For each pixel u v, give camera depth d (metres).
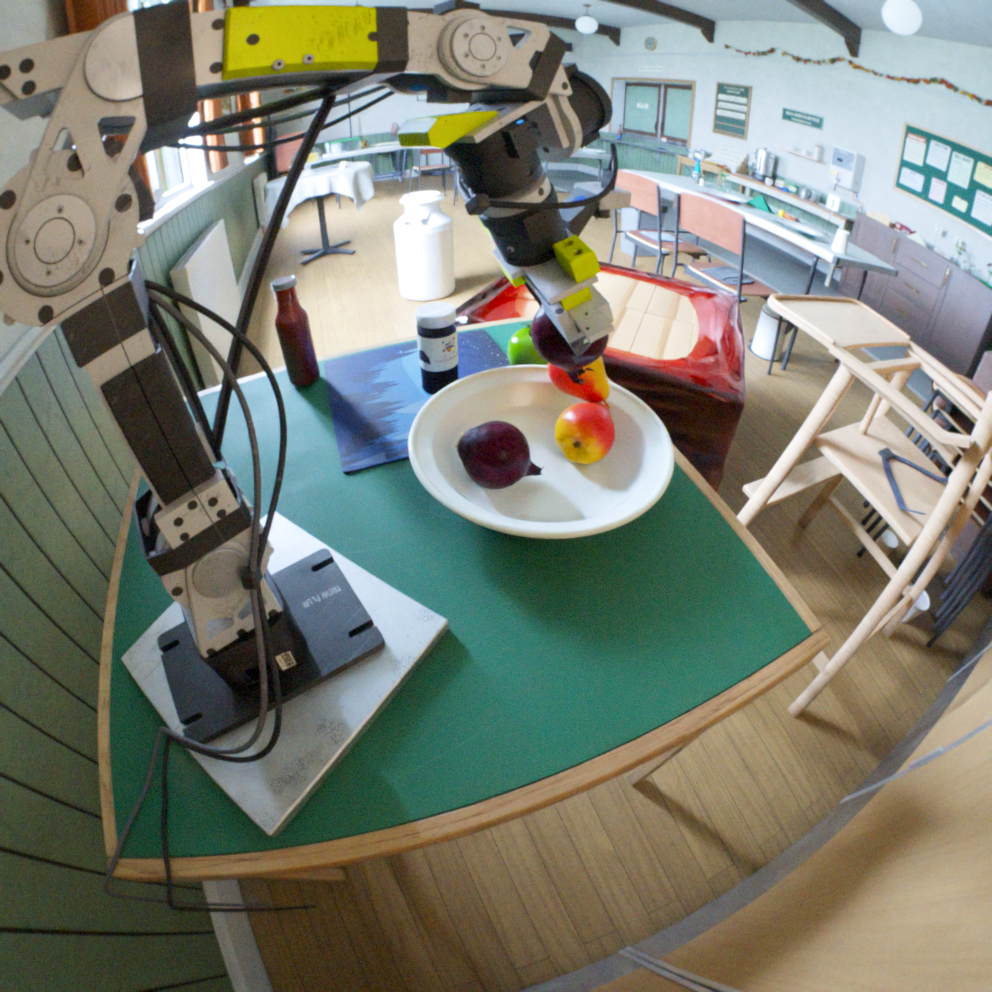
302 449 0.616
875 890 0.291
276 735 0.286
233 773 0.310
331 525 0.524
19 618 0.424
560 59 0.211
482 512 0.470
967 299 2.177
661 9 3.088
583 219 0.343
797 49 2.609
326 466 0.592
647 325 1.333
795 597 0.454
